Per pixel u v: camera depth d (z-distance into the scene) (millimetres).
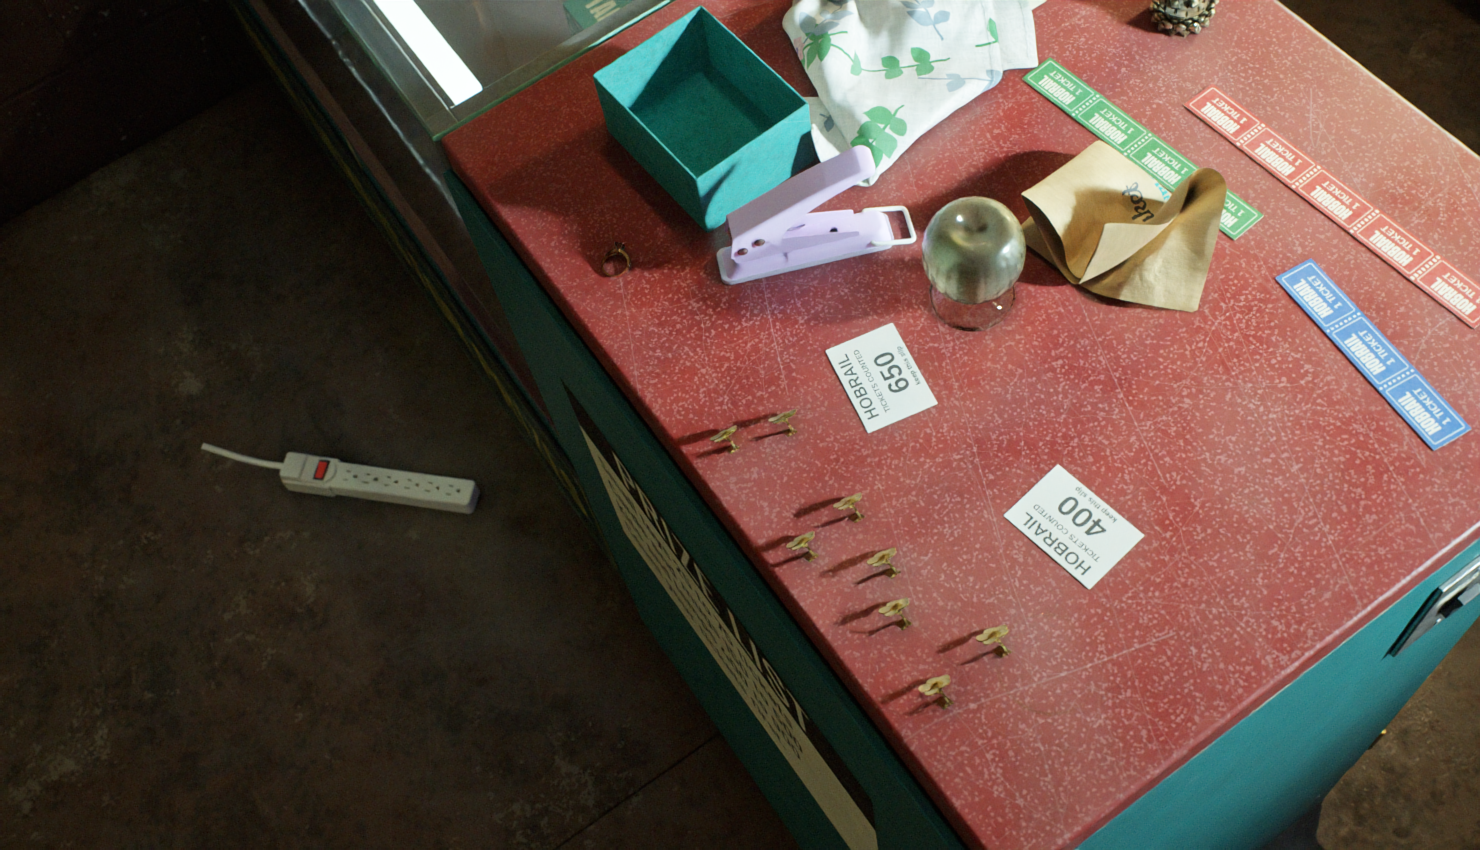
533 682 1925
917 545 917
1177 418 938
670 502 1069
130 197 2423
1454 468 899
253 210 2377
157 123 2463
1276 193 1012
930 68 1092
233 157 2439
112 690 1991
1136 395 949
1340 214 996
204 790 1906
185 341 2265
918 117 1057
